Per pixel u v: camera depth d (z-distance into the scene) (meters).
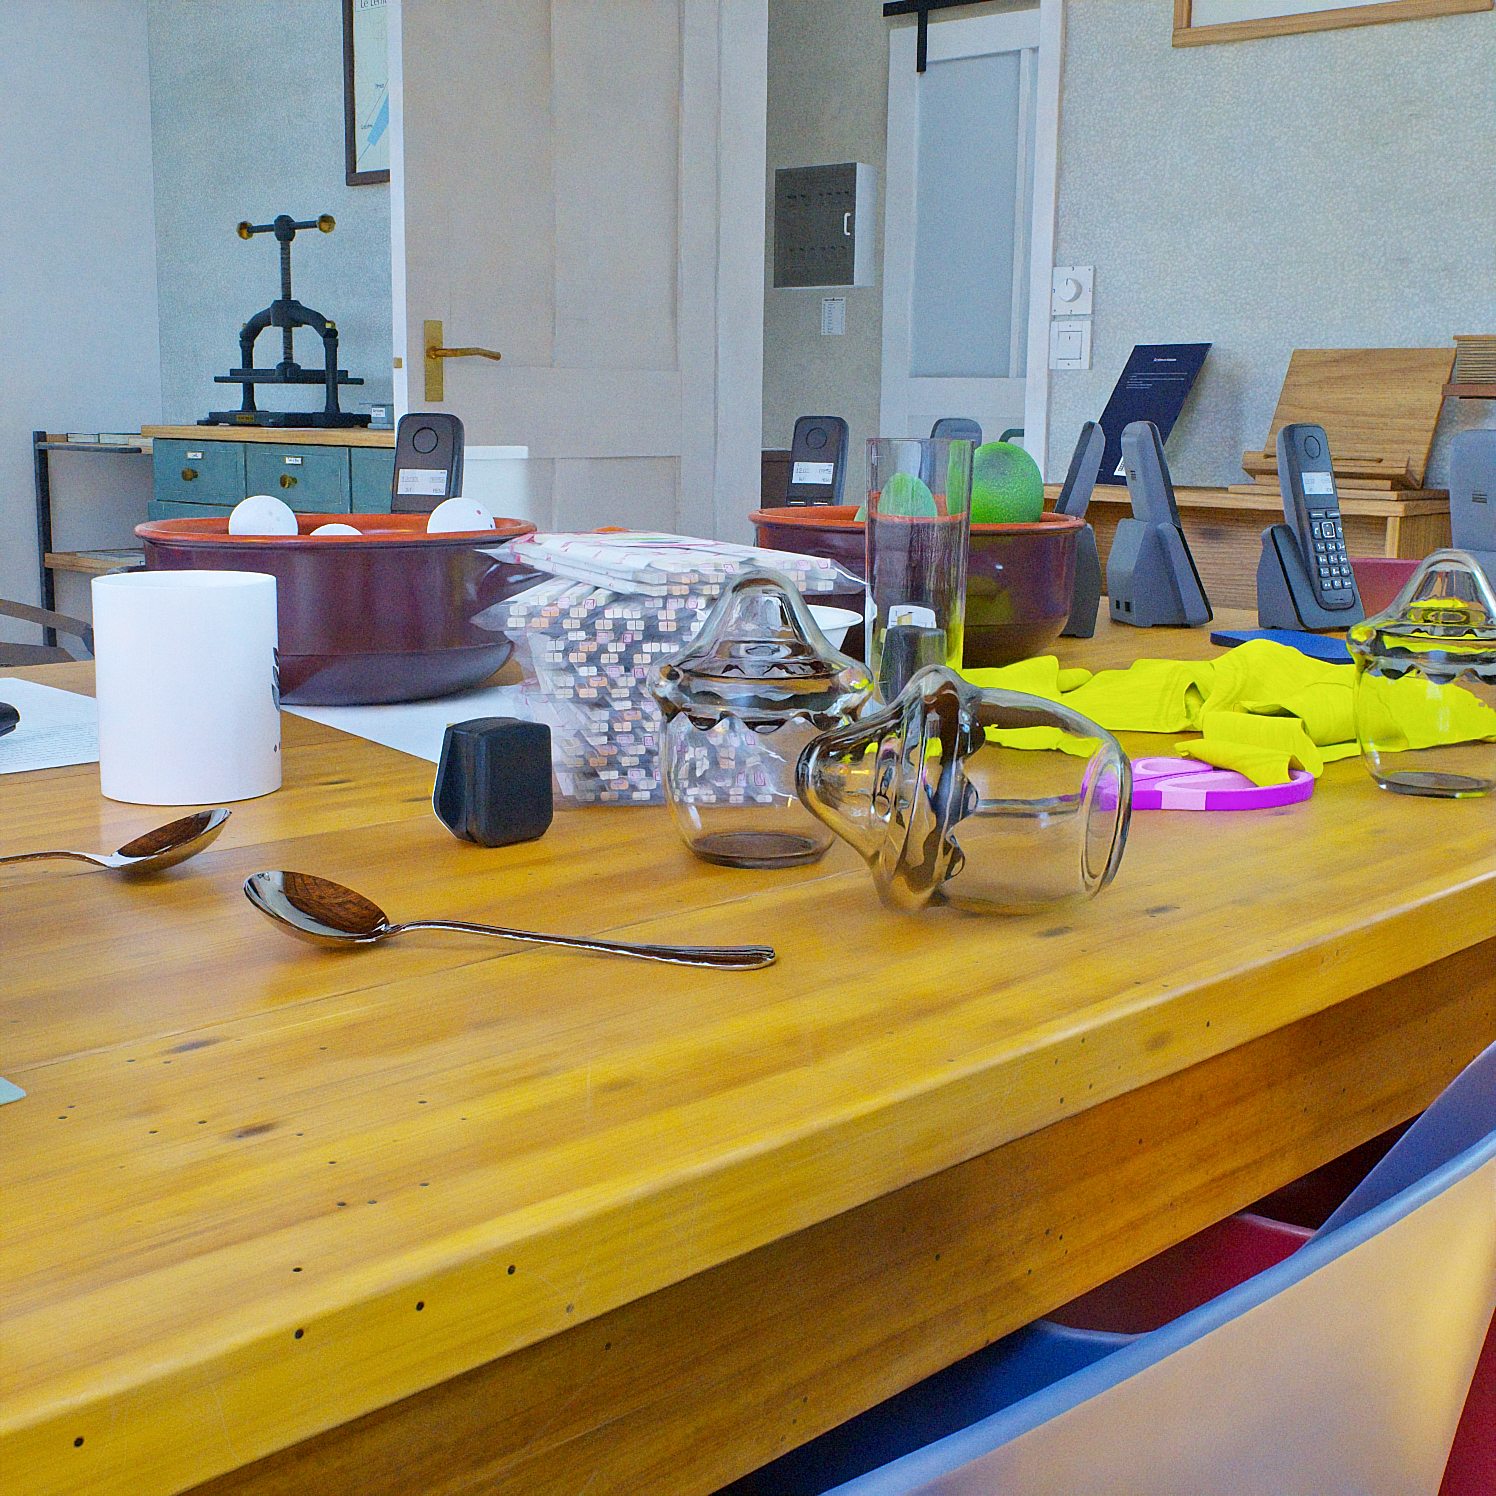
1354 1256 0.334
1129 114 3.443
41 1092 0.495
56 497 5.438
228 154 5.277
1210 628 1.575
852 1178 0.494
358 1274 0.395
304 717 1.077
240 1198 0.432
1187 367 3.330
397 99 3.481
